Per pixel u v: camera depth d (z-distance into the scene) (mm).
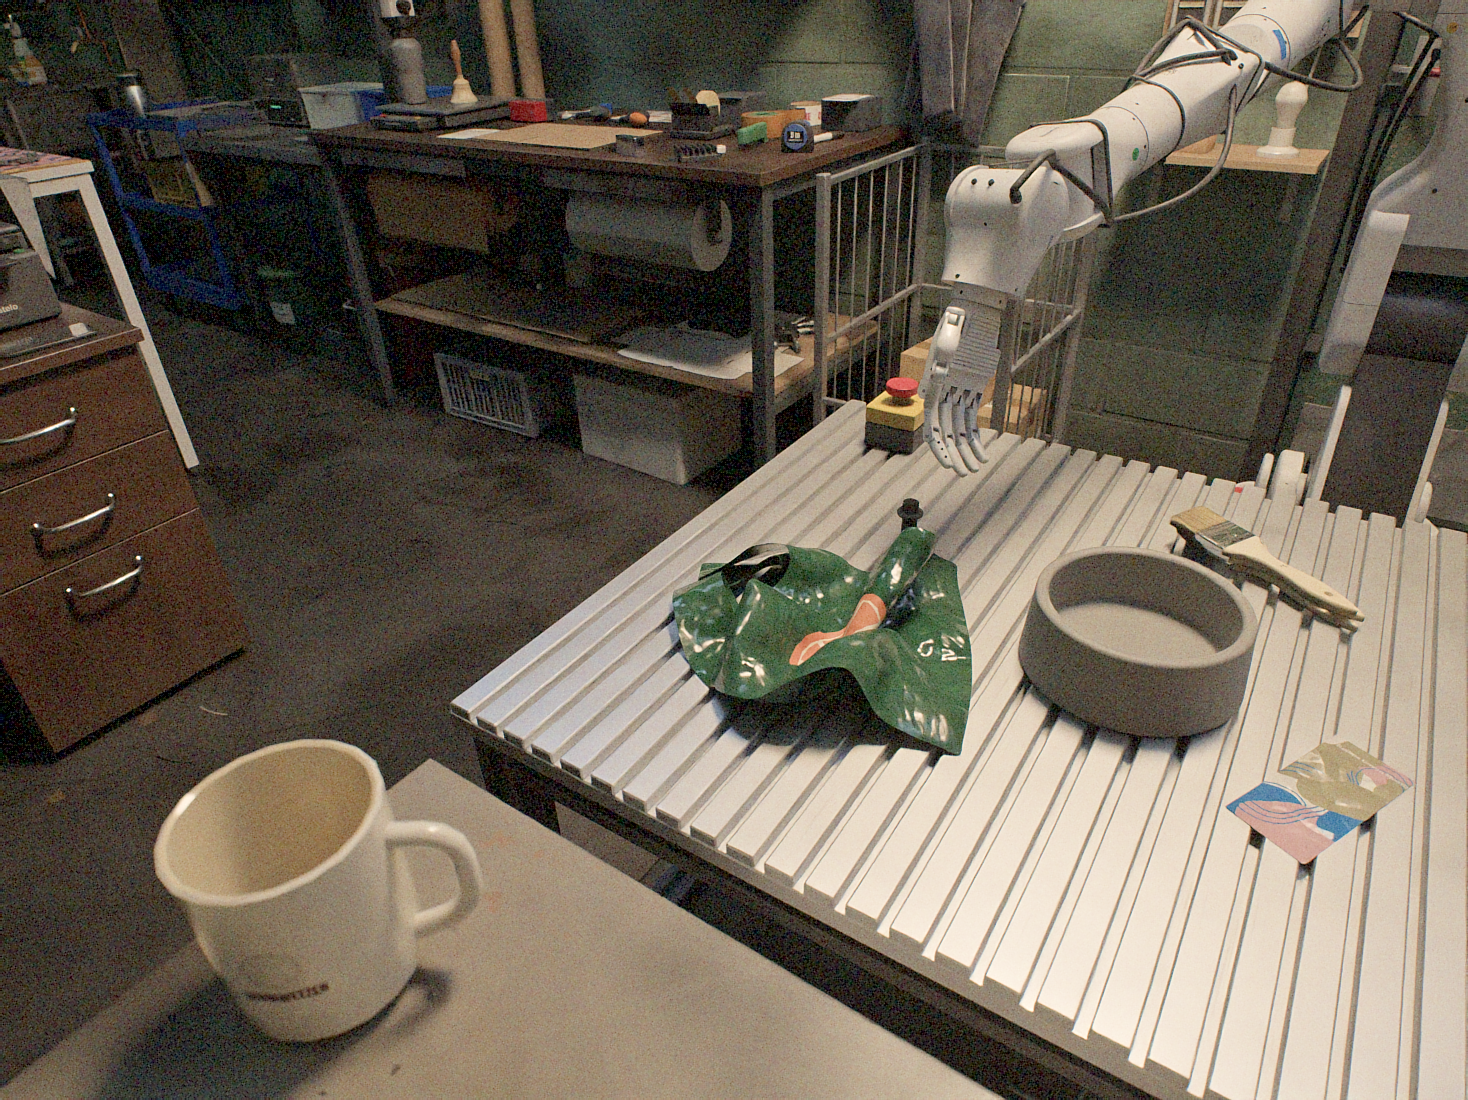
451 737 1787
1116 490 1084
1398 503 1295
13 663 1636
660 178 2081
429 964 403
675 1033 373
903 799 707
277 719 1848
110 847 1584
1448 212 1177
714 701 798
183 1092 359
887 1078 355
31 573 1620
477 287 3062
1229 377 2234
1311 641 837
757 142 2223
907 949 606
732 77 2621
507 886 436
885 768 725
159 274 4033
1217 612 804
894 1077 355
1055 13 2092
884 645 774
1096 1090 580
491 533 2435
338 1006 363
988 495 1085
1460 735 732
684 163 2027
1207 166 1895
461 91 2679
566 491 2617
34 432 1526
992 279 857
